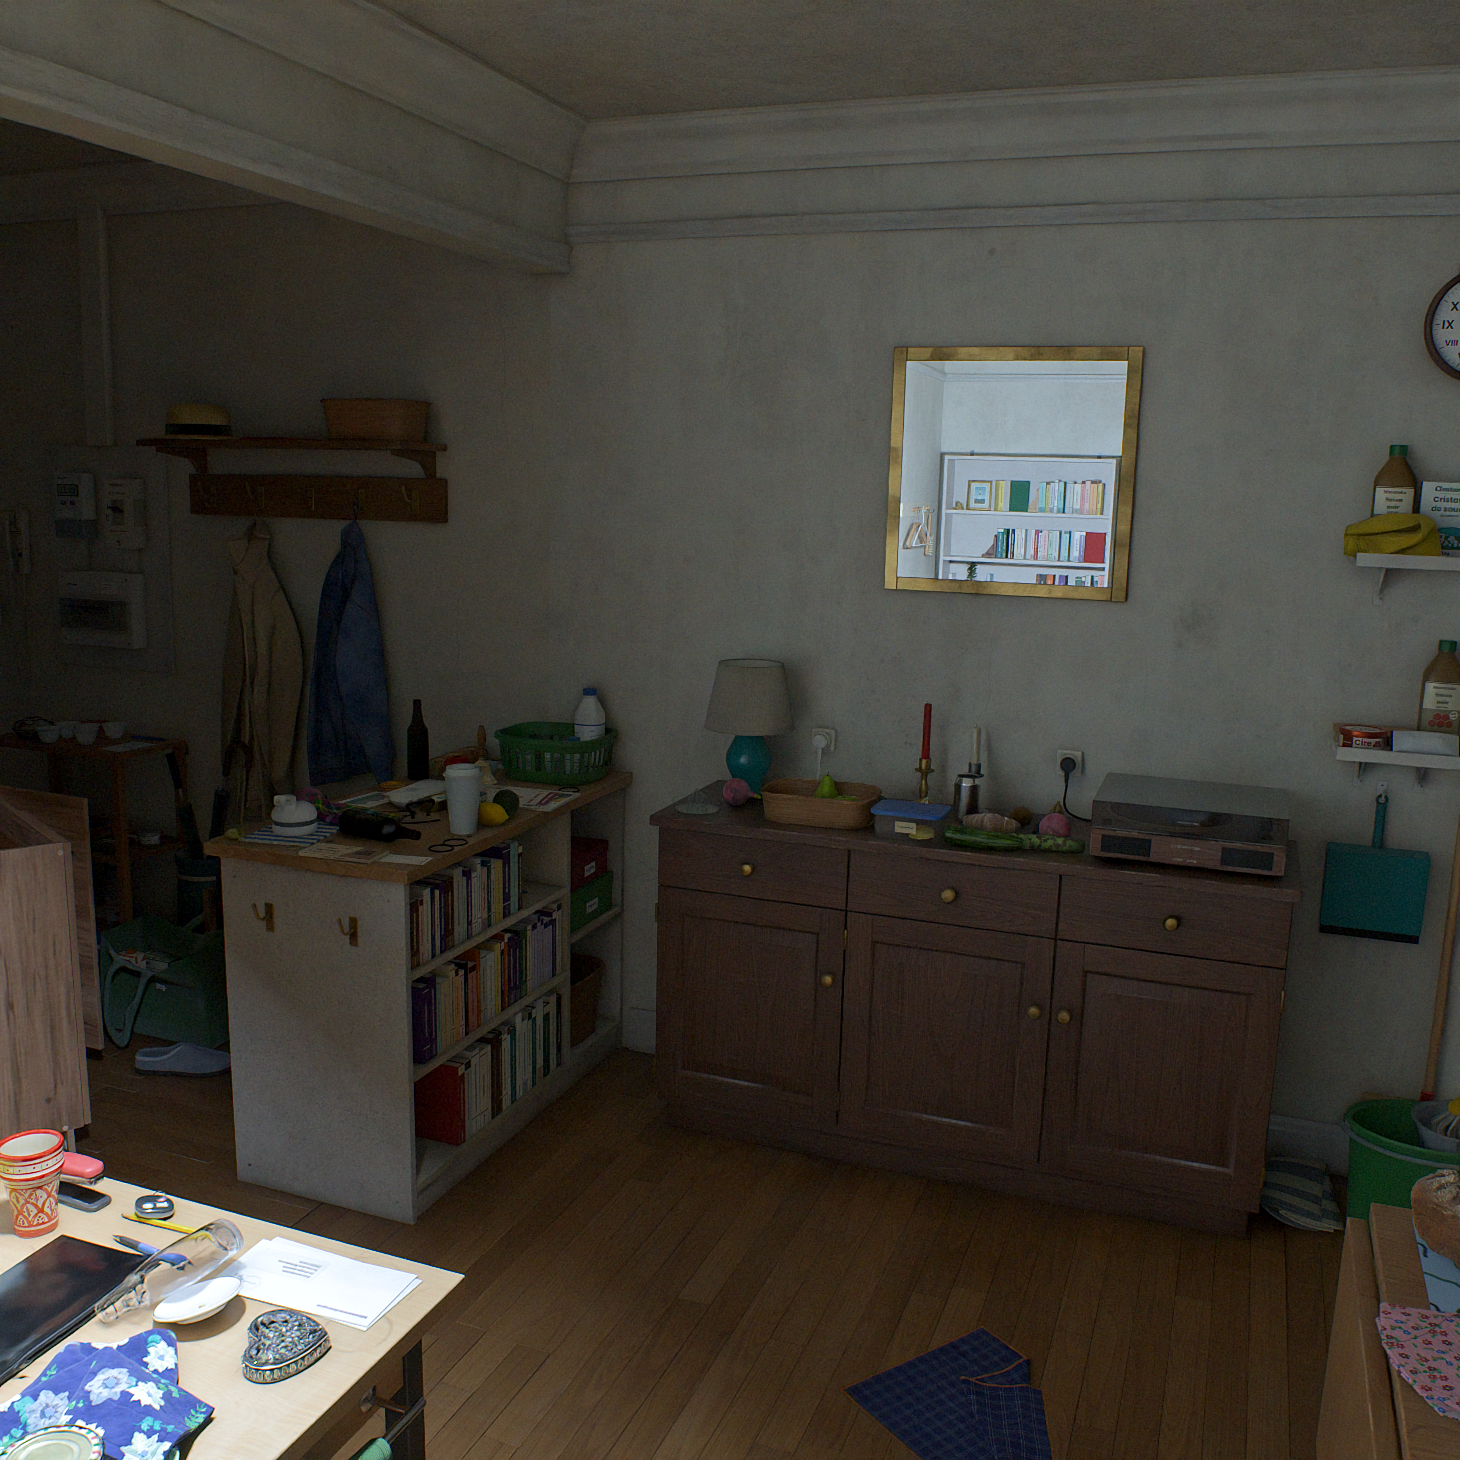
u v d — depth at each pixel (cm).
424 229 314.6
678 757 388.7
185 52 238.6
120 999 407.5
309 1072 311.2
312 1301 154.6
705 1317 276.7
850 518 360.0
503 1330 270.2
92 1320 149.7
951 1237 309.1
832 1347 267.8
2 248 447.3
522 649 401.0
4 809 347.8
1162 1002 304.6
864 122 335.3
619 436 379.4
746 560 372.1
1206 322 321.6
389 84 290.2
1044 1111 318.3
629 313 372.6
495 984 336.9
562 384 383.0
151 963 416.6
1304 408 317.1
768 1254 300.5
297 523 422.2
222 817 431.1
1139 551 335.5
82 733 434.3
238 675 422.8
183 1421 131.2
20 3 205.7
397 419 381.7
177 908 440.2
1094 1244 307.2
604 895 392.9
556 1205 318.5
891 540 355.2
